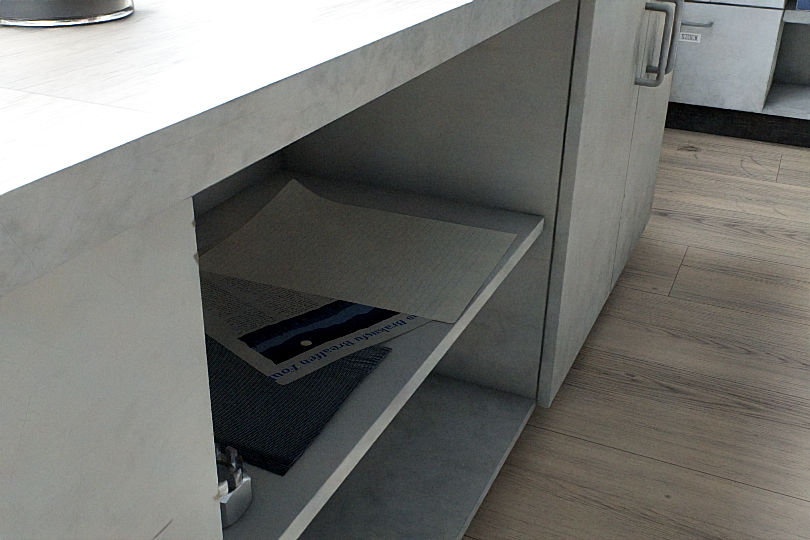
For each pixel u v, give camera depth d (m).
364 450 0.642
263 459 0.606
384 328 0.771
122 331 0.317
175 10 0.484
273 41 0.418
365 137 1.067
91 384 0.307
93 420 0.312
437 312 0.799
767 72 2.319
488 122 0.993
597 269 1.242
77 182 0.262
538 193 1.002
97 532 0.327
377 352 0.731
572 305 1.122
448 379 1.155
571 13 0.907
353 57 0.406
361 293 0.829
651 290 1.617
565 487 1.120
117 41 0.410
